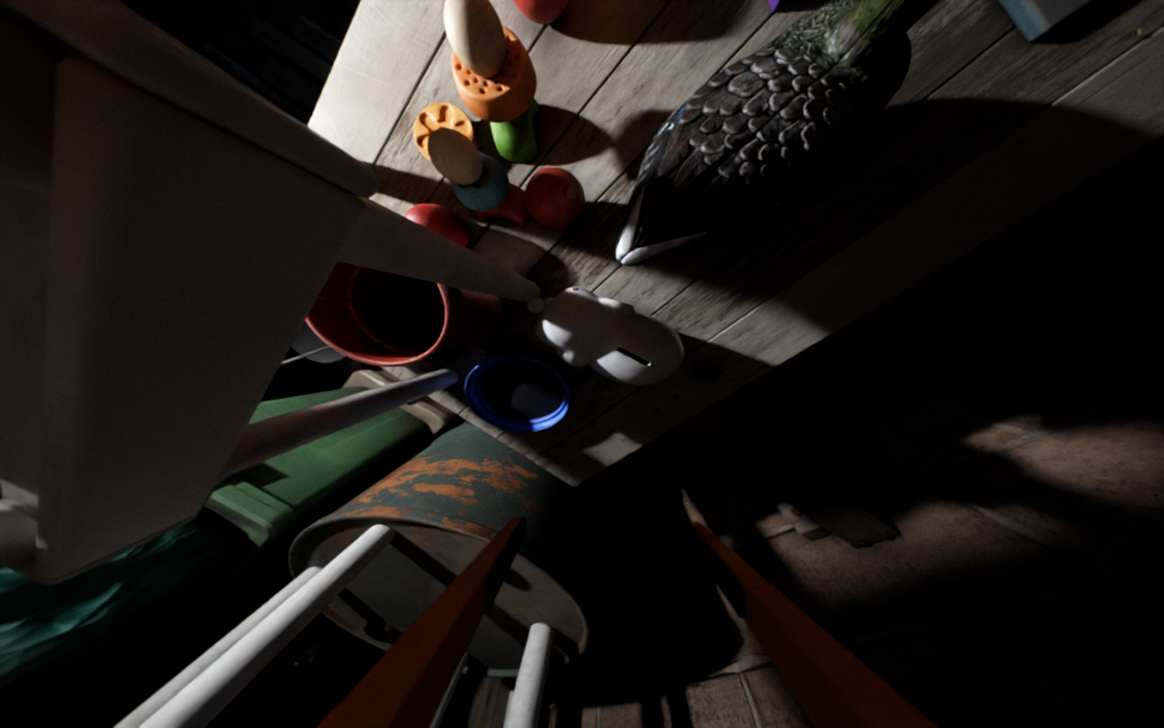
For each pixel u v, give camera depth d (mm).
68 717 2258
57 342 59
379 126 305
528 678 320
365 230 99
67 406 68
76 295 54
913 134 246
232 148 51
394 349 275
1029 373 507
